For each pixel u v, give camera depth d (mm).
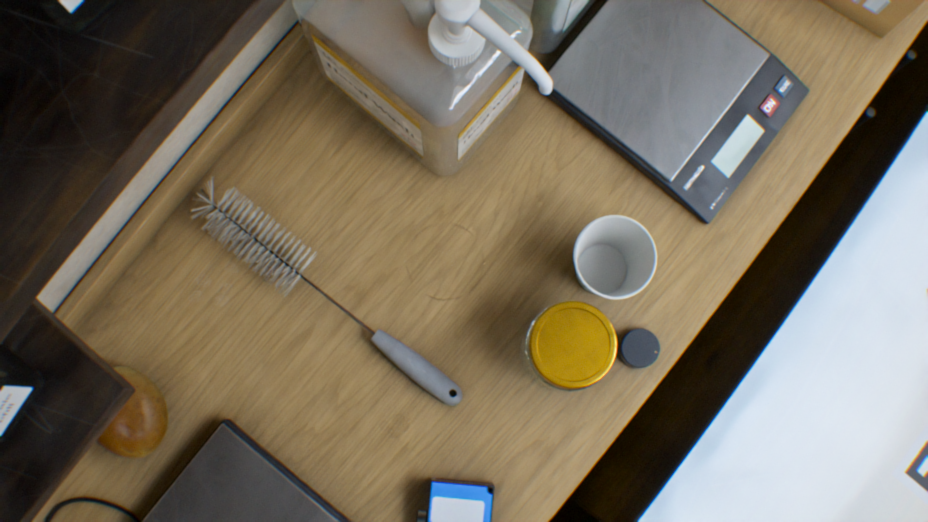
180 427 1189
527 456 1185
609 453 2072
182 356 1199
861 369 1277
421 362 1178
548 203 1220
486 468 1183
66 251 486
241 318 1204
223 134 1184
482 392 1194
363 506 1178
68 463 734
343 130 1230
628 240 1160
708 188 1203
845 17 1248
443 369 1197
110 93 476
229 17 480
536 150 1227
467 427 1189
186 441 1187
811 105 1234
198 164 1180
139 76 477
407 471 1183
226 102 1176
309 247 1180
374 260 1212
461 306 1206
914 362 1278
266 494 1148
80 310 1165
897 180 1306
